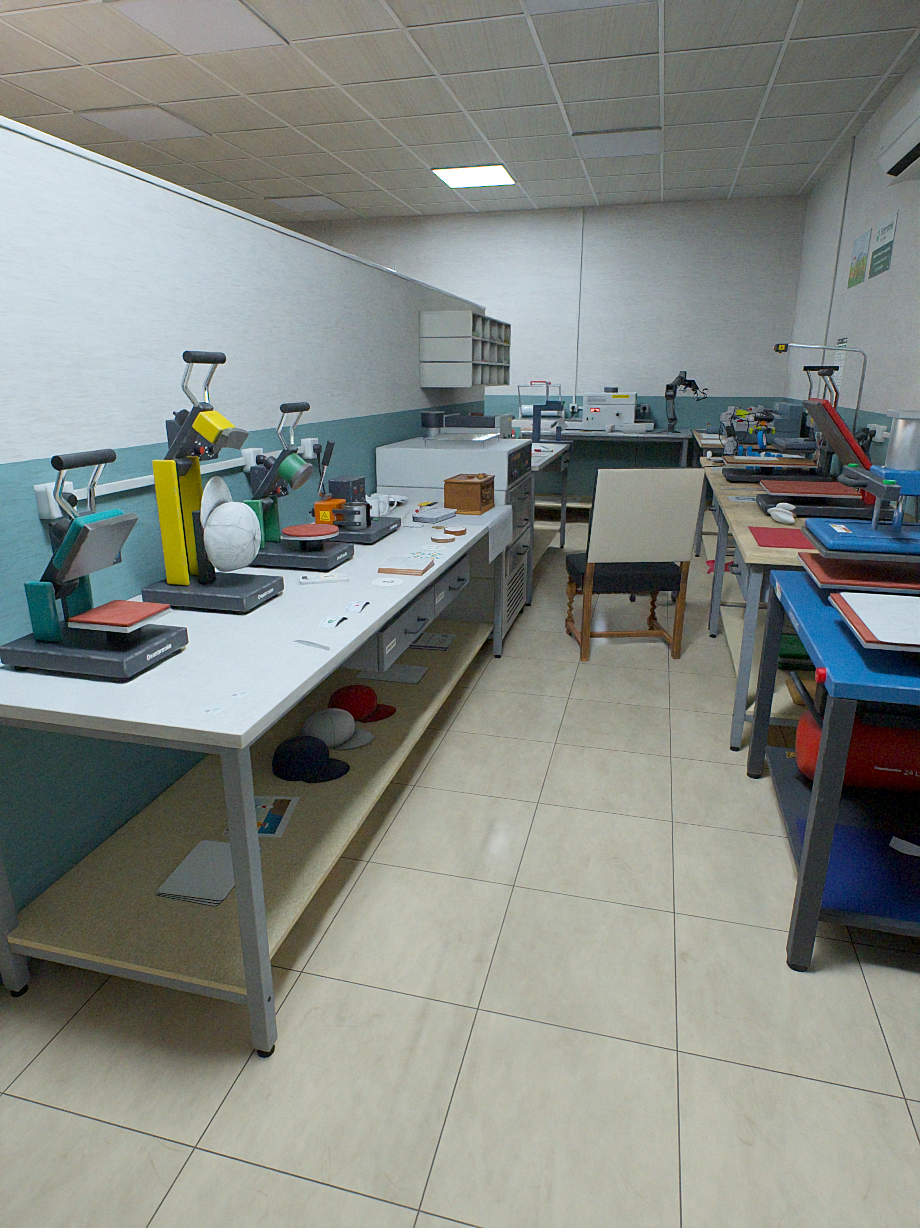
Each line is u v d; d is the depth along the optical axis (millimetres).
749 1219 1289
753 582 2691
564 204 7116
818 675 1664
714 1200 1319
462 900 2074
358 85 4211
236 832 1422
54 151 1746
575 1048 1617
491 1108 1485
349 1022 1682
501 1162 1383
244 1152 1400
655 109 4586
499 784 2665
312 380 3124
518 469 3853
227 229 2446
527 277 7516
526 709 3265
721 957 1871
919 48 3732
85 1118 1464
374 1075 1555
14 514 1714
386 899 2078
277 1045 1624
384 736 2634
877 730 2227
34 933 1701
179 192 2188
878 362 4126
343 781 2341
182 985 1596
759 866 2219
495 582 3734
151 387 2141
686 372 7065
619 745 2947
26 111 4628
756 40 3645
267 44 3662
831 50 3755
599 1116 1469
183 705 1428
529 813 2488
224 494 2015
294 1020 1687
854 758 2219
